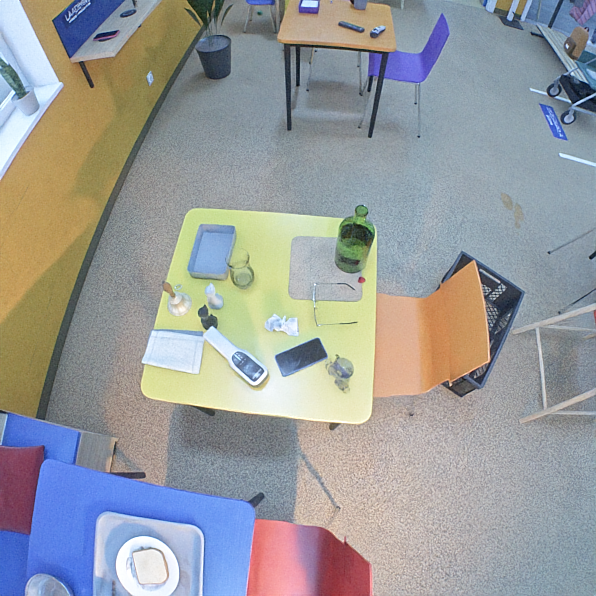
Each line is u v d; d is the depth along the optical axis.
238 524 0.907
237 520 0.911
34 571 0.812
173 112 2.622
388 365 1.390
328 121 2.551
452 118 2.609
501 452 1.653
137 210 2.230
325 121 2.550
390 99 2.680
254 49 2.996
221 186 2.295
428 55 2.101
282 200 2.245
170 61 2.643
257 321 1.138
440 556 1.467
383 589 1.415
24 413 1.543
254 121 2.552
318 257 1.224
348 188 2.287
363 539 1.512
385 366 1.387
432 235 2.151
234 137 2.482
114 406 1.745
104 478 0.943
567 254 2.119
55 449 1.230
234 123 2.546
